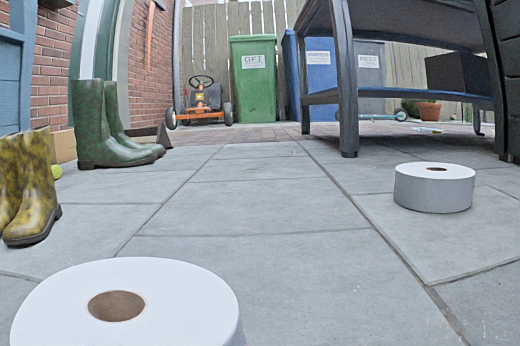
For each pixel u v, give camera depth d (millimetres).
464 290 207
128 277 172
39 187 382
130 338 111
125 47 2269
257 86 3098
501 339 134
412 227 363
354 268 278
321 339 179
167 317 133
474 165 714
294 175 695
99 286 157
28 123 545
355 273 268
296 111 3015
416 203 417
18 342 91
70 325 110
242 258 312
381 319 193
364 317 199
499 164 711
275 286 256
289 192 560
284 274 276
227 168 810
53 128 1340
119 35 2235
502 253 250
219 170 788
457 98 1152
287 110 3492
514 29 552
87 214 459
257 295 242
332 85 2934
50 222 381
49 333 99
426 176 403
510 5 541
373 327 185
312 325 197
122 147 917
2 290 198
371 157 890
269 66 3029
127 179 722
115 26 2167
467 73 1018
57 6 1073
